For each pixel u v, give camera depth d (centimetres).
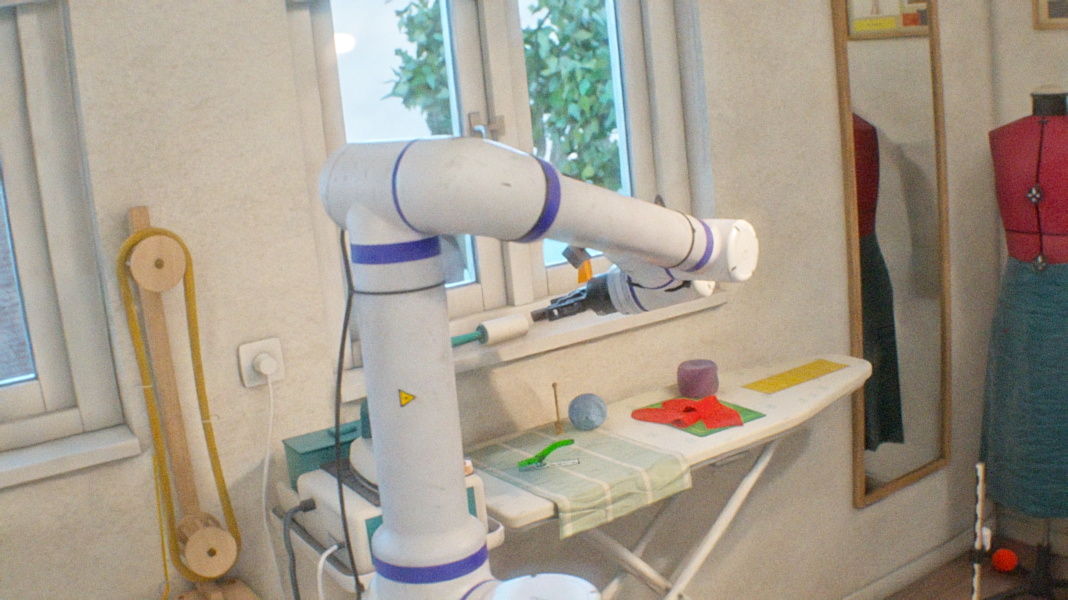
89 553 187.2
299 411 206.9
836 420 290.4
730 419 220.2
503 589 139.2
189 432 195.5
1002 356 277.8
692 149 260.0
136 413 189.7
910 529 316.1
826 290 281.9
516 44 236.6
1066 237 259.6
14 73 181.5
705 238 164.4
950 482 324.6
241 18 191.6
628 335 247.7
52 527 183.1
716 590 273.5
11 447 185.7
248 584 204.9
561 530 189.2
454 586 140.7
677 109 258.7
